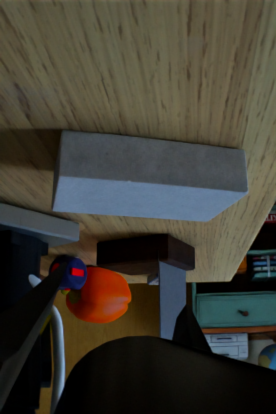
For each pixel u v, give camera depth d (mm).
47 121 215
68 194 242
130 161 227
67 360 2859
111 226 407
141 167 228
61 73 175
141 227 411
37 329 162
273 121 214
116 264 450
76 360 2854
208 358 55
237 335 2525
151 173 229
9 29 145
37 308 153
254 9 136
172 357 51
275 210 2644
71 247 492
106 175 222
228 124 219
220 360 55
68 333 2904
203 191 238
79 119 214
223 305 2486
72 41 155
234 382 51
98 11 139
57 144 241
